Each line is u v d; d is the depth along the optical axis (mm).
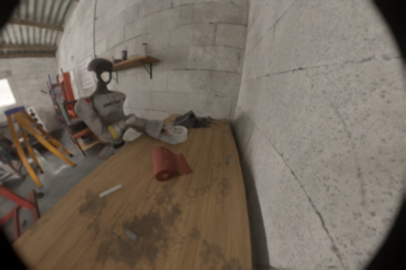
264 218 158
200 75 745
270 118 259
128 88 961
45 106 1122
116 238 95
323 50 59
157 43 661
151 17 528
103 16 498
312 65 91
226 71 680
